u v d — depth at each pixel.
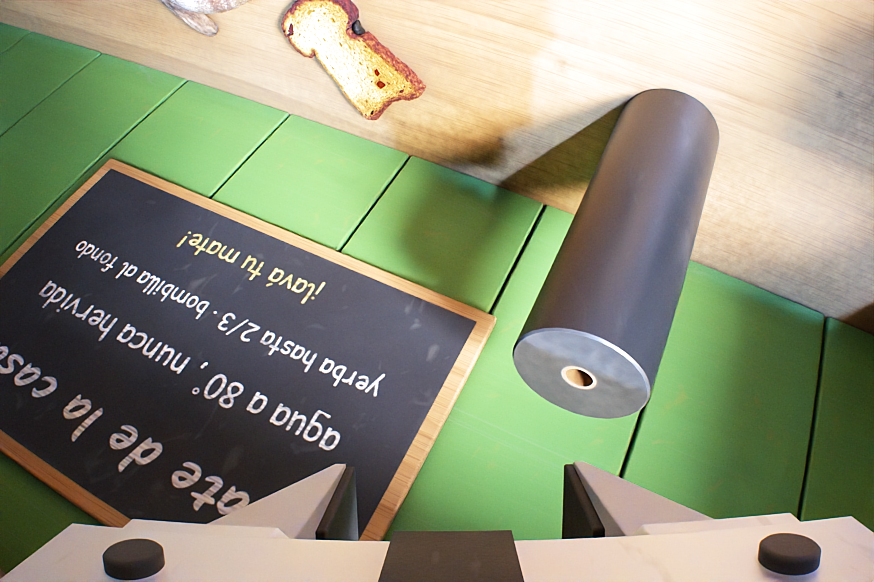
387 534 0.341
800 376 0.409
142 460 0.349
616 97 0.400
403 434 0.367
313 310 0.415
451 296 0.436
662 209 0.316
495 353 0.412
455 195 0.491
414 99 0.475
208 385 0.379
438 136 0.491
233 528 0.085
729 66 0.350
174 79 0.567
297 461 0.355
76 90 0.556
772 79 0.342
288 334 0.403
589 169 0.450
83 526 0.068
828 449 0.377
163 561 0.060
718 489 0.361
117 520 0.327
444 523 0.346
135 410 0.367
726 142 0.386
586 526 0.109
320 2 0.434
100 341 0.393
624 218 0.311
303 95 0.521
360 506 0.341
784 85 0.341
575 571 0.059
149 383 0.378
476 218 0.479
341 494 0.122
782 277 0.437
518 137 0.458
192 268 0.430
